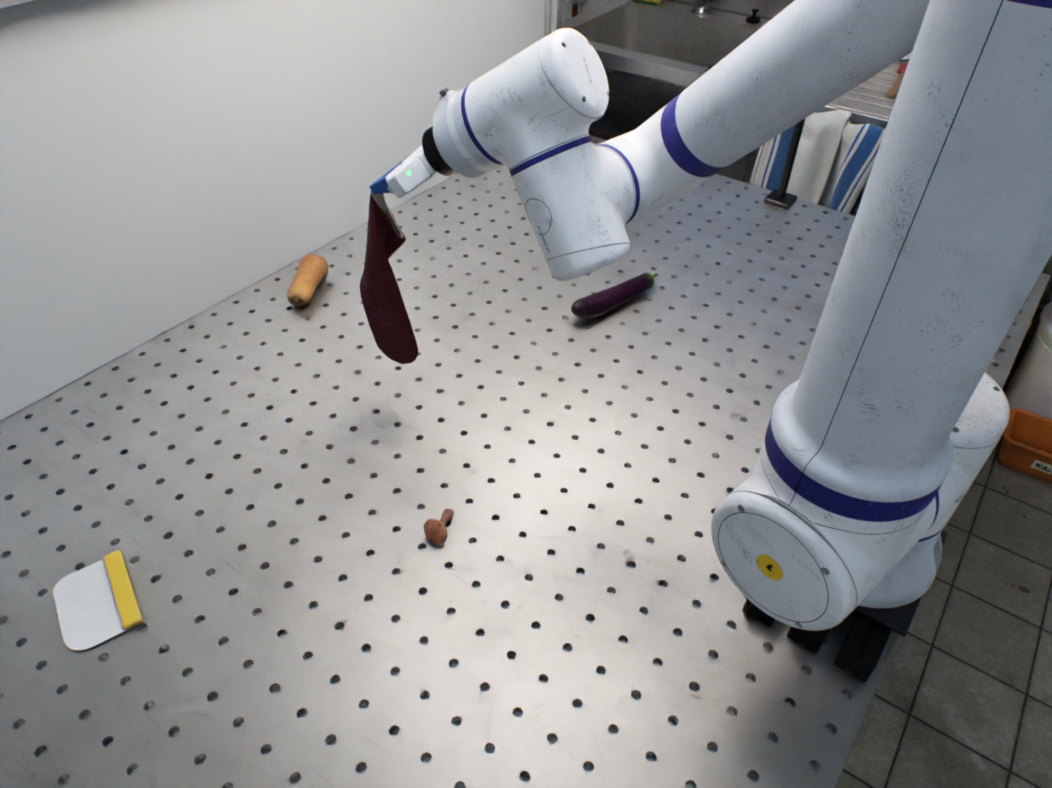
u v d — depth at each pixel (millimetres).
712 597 980
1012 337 1398
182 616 956
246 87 1326
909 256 506
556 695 880
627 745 837
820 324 620
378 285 1102
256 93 1347
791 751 834
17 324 1178
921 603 1821
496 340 1385
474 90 825
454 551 1032
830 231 1687
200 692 881
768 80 702
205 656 915
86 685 887
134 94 1176
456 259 1593
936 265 498
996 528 1992
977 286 498
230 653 918
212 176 1344
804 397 650
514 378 1305
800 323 1428
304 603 970
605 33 2479
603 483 1125
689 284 1526
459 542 1043
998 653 1725
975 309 510
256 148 1394
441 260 1589
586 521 1072
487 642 930
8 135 1061
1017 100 422
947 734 1586
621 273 1555
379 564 1015
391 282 1092
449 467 1148
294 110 1426
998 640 1749
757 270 1566
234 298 1481
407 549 1034
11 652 918
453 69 1729
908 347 542
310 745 836
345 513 1081
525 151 807
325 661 911
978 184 456
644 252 1617
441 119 859
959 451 754
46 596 977
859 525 654
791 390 708
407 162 897
